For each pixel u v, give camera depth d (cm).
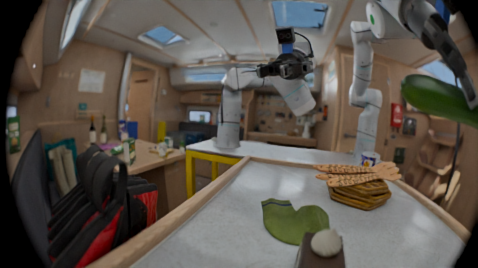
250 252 16.1
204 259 13.8
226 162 69.2
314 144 216.6
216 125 295.4
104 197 13.6
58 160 36.3
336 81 131.1
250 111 250.9
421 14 5.0
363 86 62.2
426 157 83.6
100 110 138.0
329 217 23.9
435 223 9.0
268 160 59.1
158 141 209.7
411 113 103.8
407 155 108.4
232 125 81.5
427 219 12.0
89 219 9.4
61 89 69.8
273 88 239.9
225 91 82.6
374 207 23.5
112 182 15.1
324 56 160.9
